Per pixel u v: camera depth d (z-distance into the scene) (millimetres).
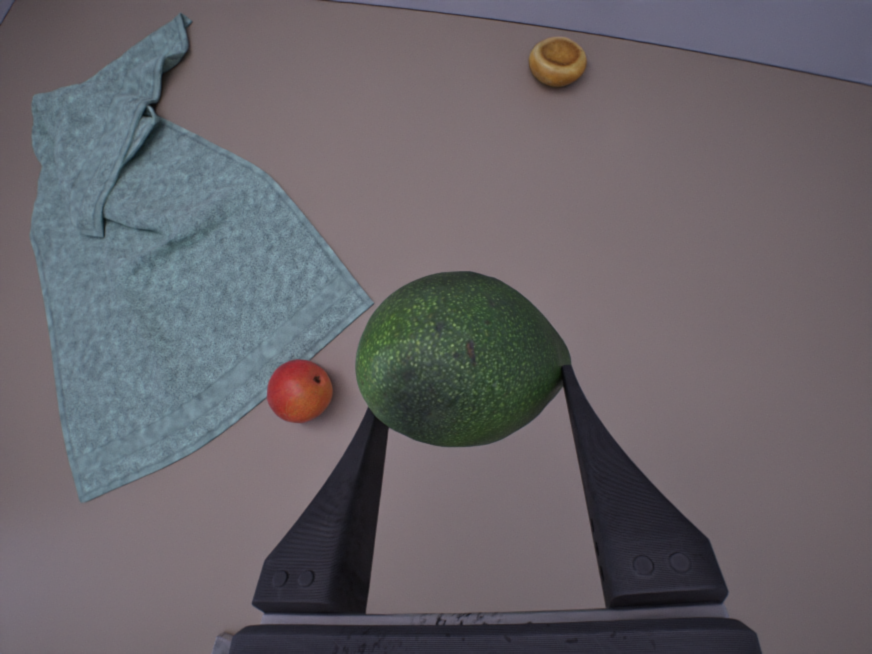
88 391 566
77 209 588
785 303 484
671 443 470
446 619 109
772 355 474
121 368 566
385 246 558
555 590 455
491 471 488
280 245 572
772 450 455
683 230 515
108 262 578
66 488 547
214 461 529
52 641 508
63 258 615
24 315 609
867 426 447
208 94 646
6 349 602
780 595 426
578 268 521
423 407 131
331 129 604
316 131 606
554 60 540
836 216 495
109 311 586
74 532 533
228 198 583
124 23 704
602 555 106
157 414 546
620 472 118
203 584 501
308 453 517
